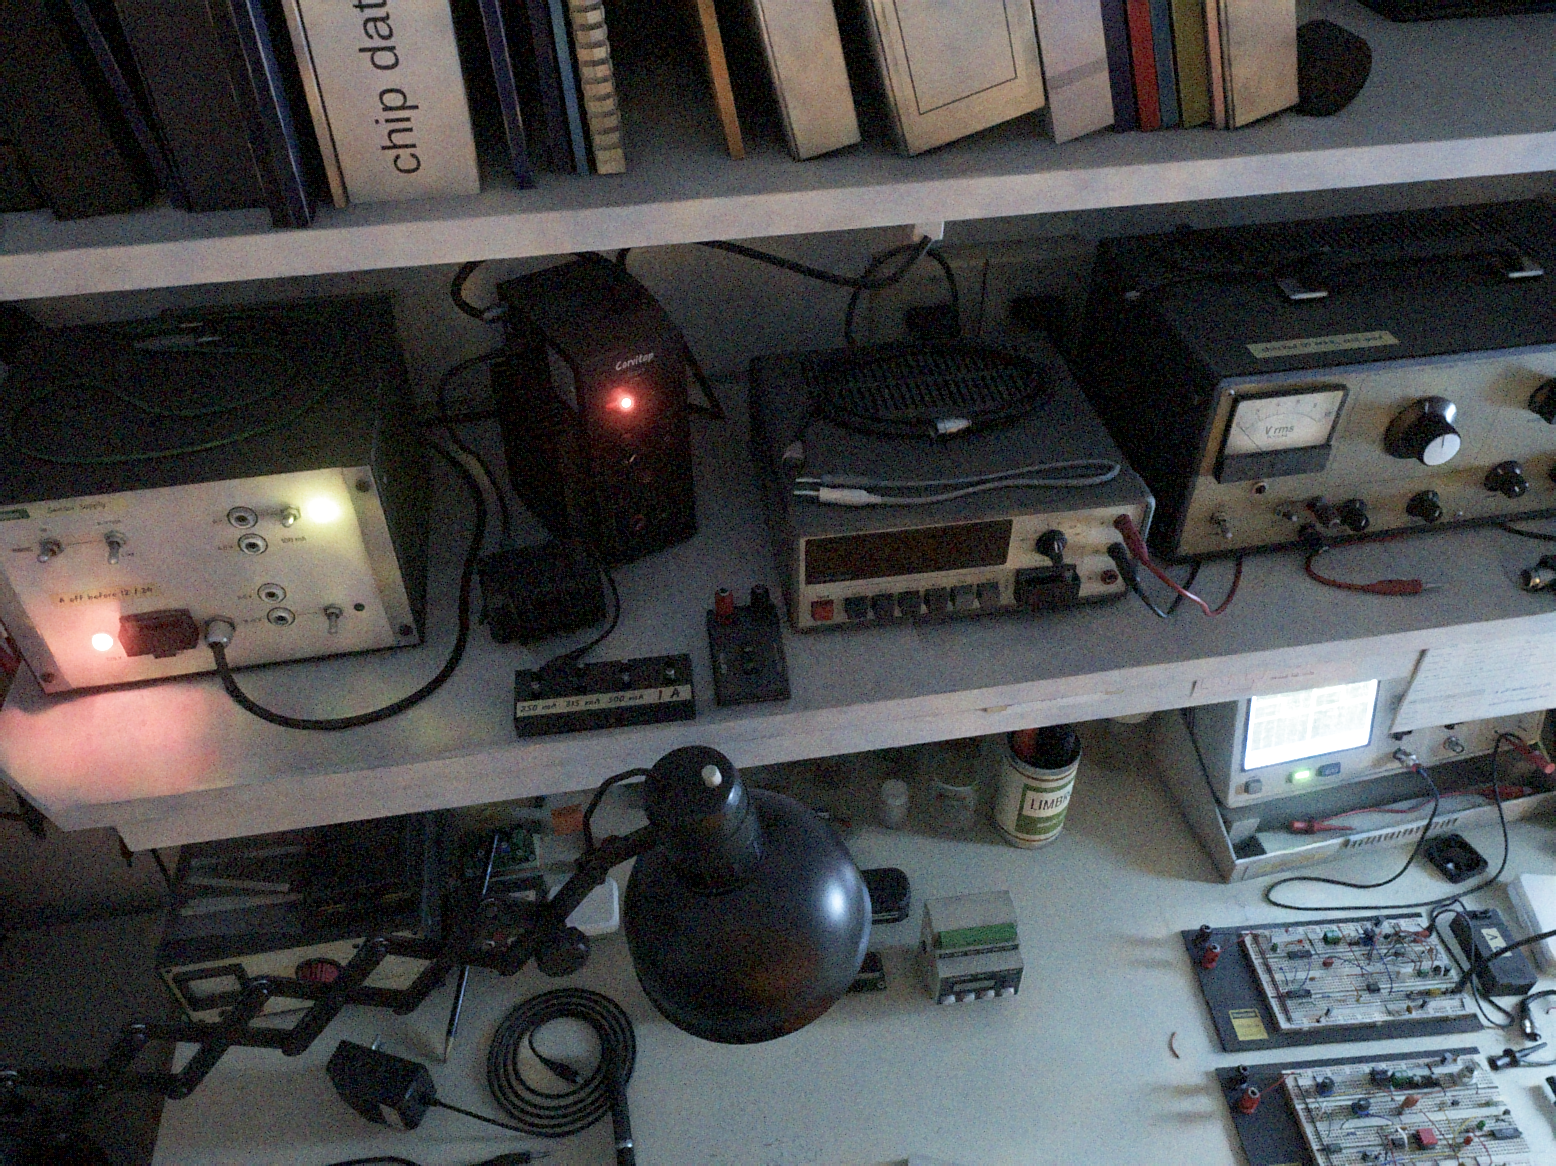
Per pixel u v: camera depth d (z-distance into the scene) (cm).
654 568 80.7
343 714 71.2
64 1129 57.4
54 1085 55.8
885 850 113.0
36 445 66.5
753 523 84.1
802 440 74.7
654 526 80.2
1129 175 55.0
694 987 63.4
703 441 91.5
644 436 75.3
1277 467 74.2
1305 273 76.5
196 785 67.3
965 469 73.5
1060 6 52.2
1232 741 106.2
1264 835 110.8
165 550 66.6
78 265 49.7
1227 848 108.5
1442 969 100.9
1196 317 75.0
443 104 50.2
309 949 95.5
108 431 67.5
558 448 73.2
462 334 92.9
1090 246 97.0
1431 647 77.2
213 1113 95.0
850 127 54.4
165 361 73.0
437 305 91.0
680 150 56.3
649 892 65.2
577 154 53.5
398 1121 92.3
